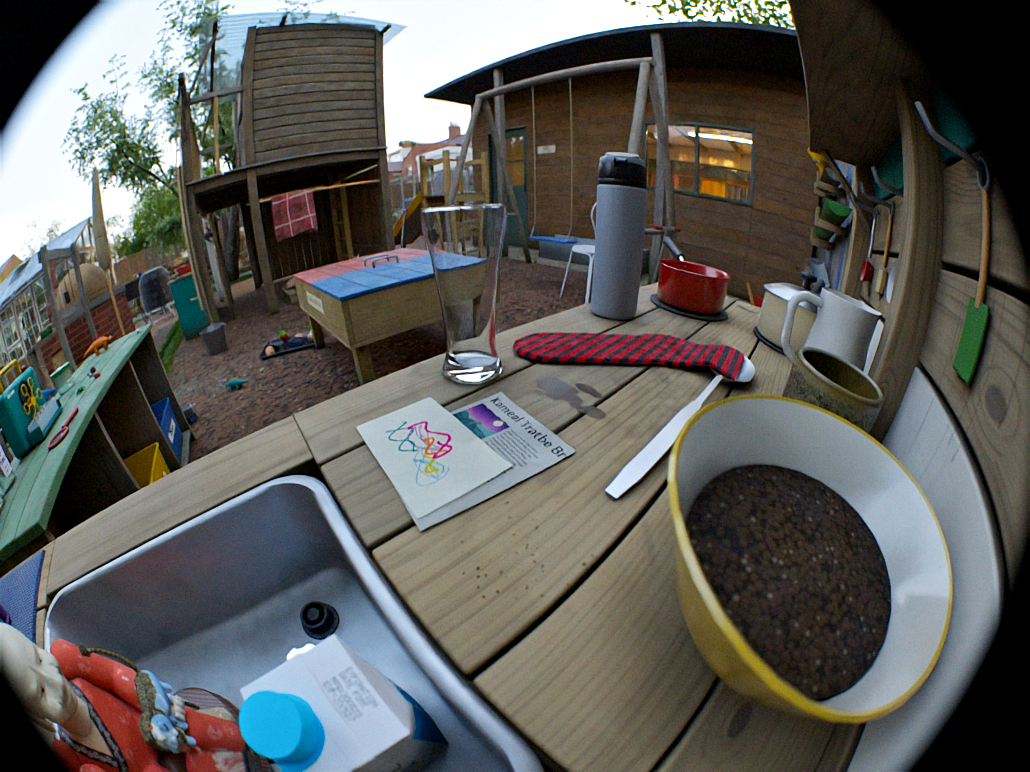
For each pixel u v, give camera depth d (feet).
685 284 1.618
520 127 13.895
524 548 0.599
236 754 0.299
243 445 0.862
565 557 0.576
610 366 1.185
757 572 0.327
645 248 12.384
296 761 0.216
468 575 0.554
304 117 7.221
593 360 1.184
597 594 0.507
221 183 6.612
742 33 3.570
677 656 0.388
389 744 0.269
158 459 2.559
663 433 0.806
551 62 9.173
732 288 10.222
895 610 0.173
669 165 6.593
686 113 8.219
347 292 3.978
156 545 0.524
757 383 1.066
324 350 6.641
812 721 0.194
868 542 0.294
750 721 0.253
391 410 0.994
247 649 0.658
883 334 0.554
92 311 5.931
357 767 0.232
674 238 8.025
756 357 1.259
